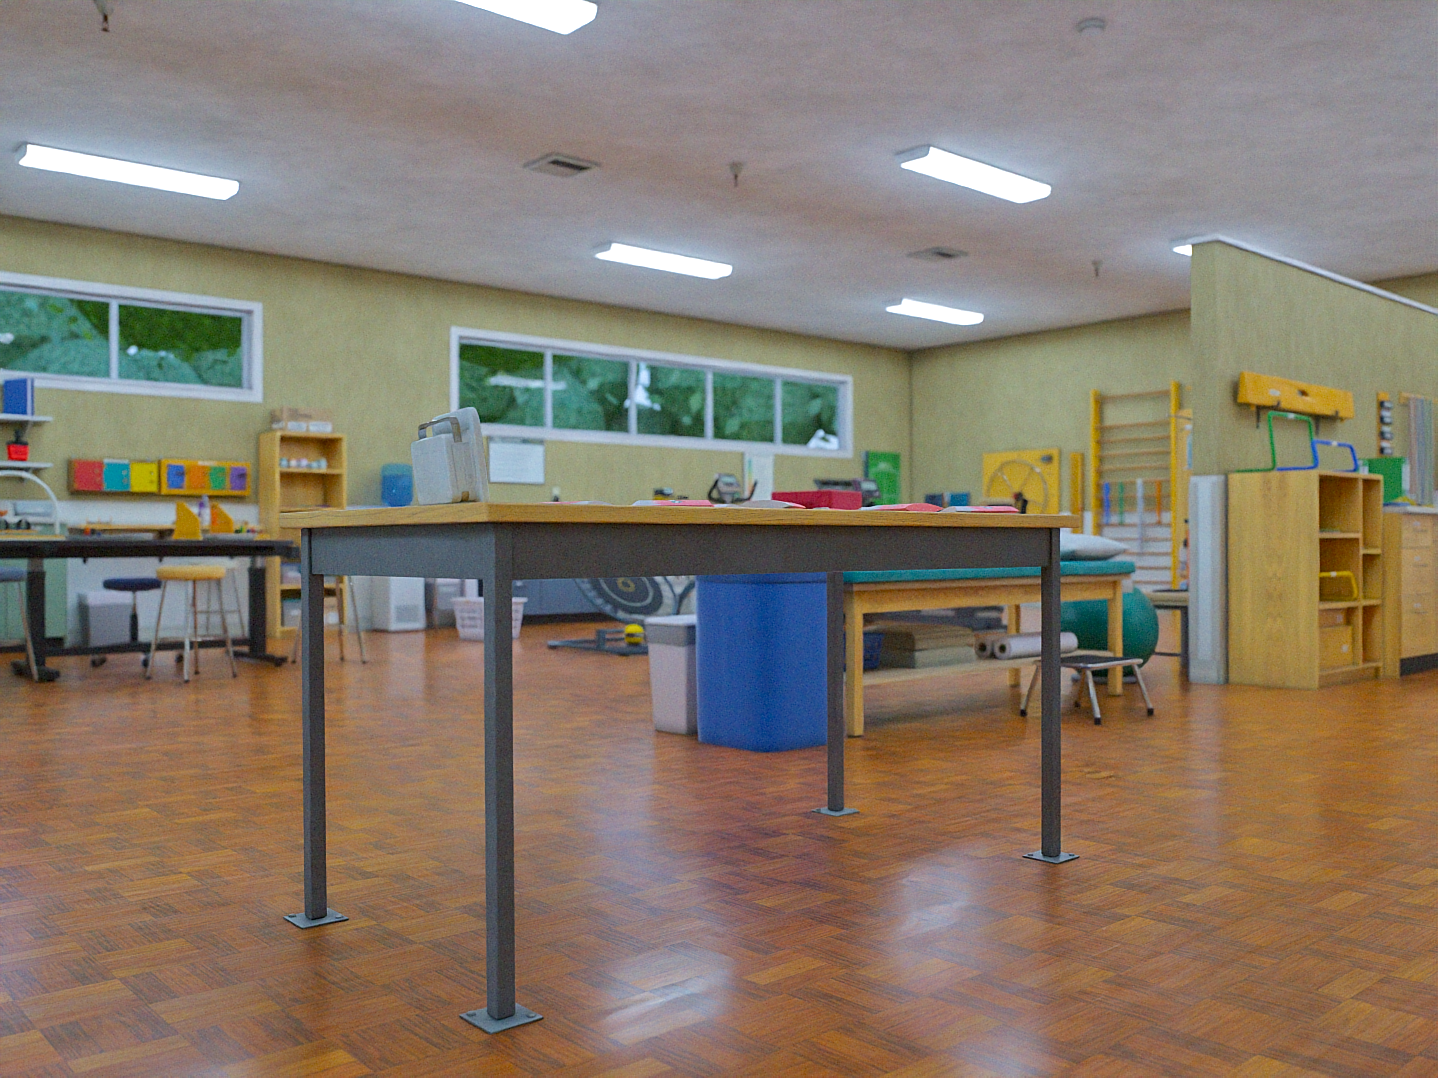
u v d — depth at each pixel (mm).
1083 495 13250
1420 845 2846
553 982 1994
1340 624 6177
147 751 4254
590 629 10425
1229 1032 1767
